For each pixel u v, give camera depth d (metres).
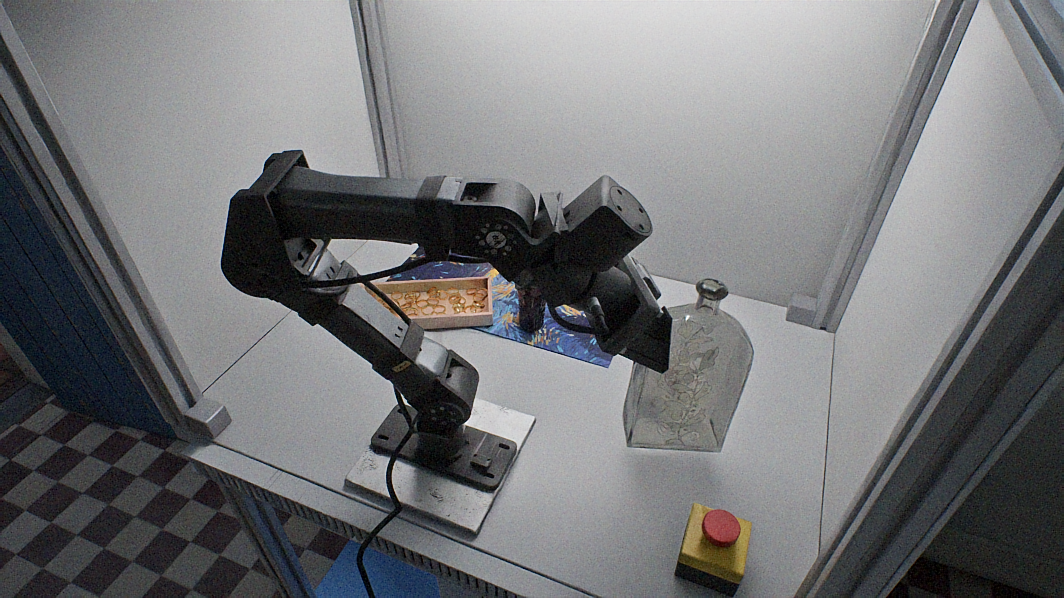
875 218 0.892
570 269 0.600
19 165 0.617
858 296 0.926
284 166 0.593
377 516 0.779
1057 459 1.352
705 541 0.697
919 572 1.641
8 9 0.582
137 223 0.759
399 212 0.572
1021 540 1.528
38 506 1.765
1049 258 0.305
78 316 1.635
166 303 0.827
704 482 0.817
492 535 0.758
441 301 1.077
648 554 0.741
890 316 0.713
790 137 0.908
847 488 0.697
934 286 0.585
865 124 0.859
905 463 0.418
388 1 1.021
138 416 1.907
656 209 1.066
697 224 1.053
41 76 0.621
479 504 0.777
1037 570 1.546
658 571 0.725
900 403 0.591
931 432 0.394
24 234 1.470
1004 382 0.359
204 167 0.828
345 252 1.169
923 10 0.757
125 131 0.716
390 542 0.760
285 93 0.929
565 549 0.745
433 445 0.792
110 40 0.674
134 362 0.800
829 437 0.861
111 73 0.684
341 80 1.037
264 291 0.631
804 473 0.828
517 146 1.096
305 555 1.662
